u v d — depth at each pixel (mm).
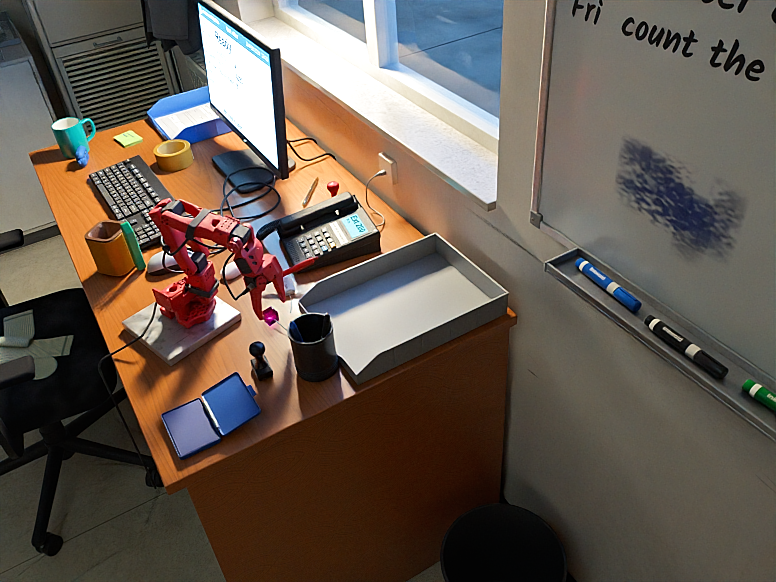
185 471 1140
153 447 1183
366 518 1498
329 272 1524
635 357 1131
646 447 1197
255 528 1315
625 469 1278
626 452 1255
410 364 1291
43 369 1743
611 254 1066
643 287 1032
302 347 1217
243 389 1235
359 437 1333
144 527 1934
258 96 1641
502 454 1722
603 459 1330
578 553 1567
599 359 1220
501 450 1648
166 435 1202
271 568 1412
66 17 2871
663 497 1208
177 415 1222
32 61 2693
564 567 1456
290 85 2042
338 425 1281
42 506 1882
